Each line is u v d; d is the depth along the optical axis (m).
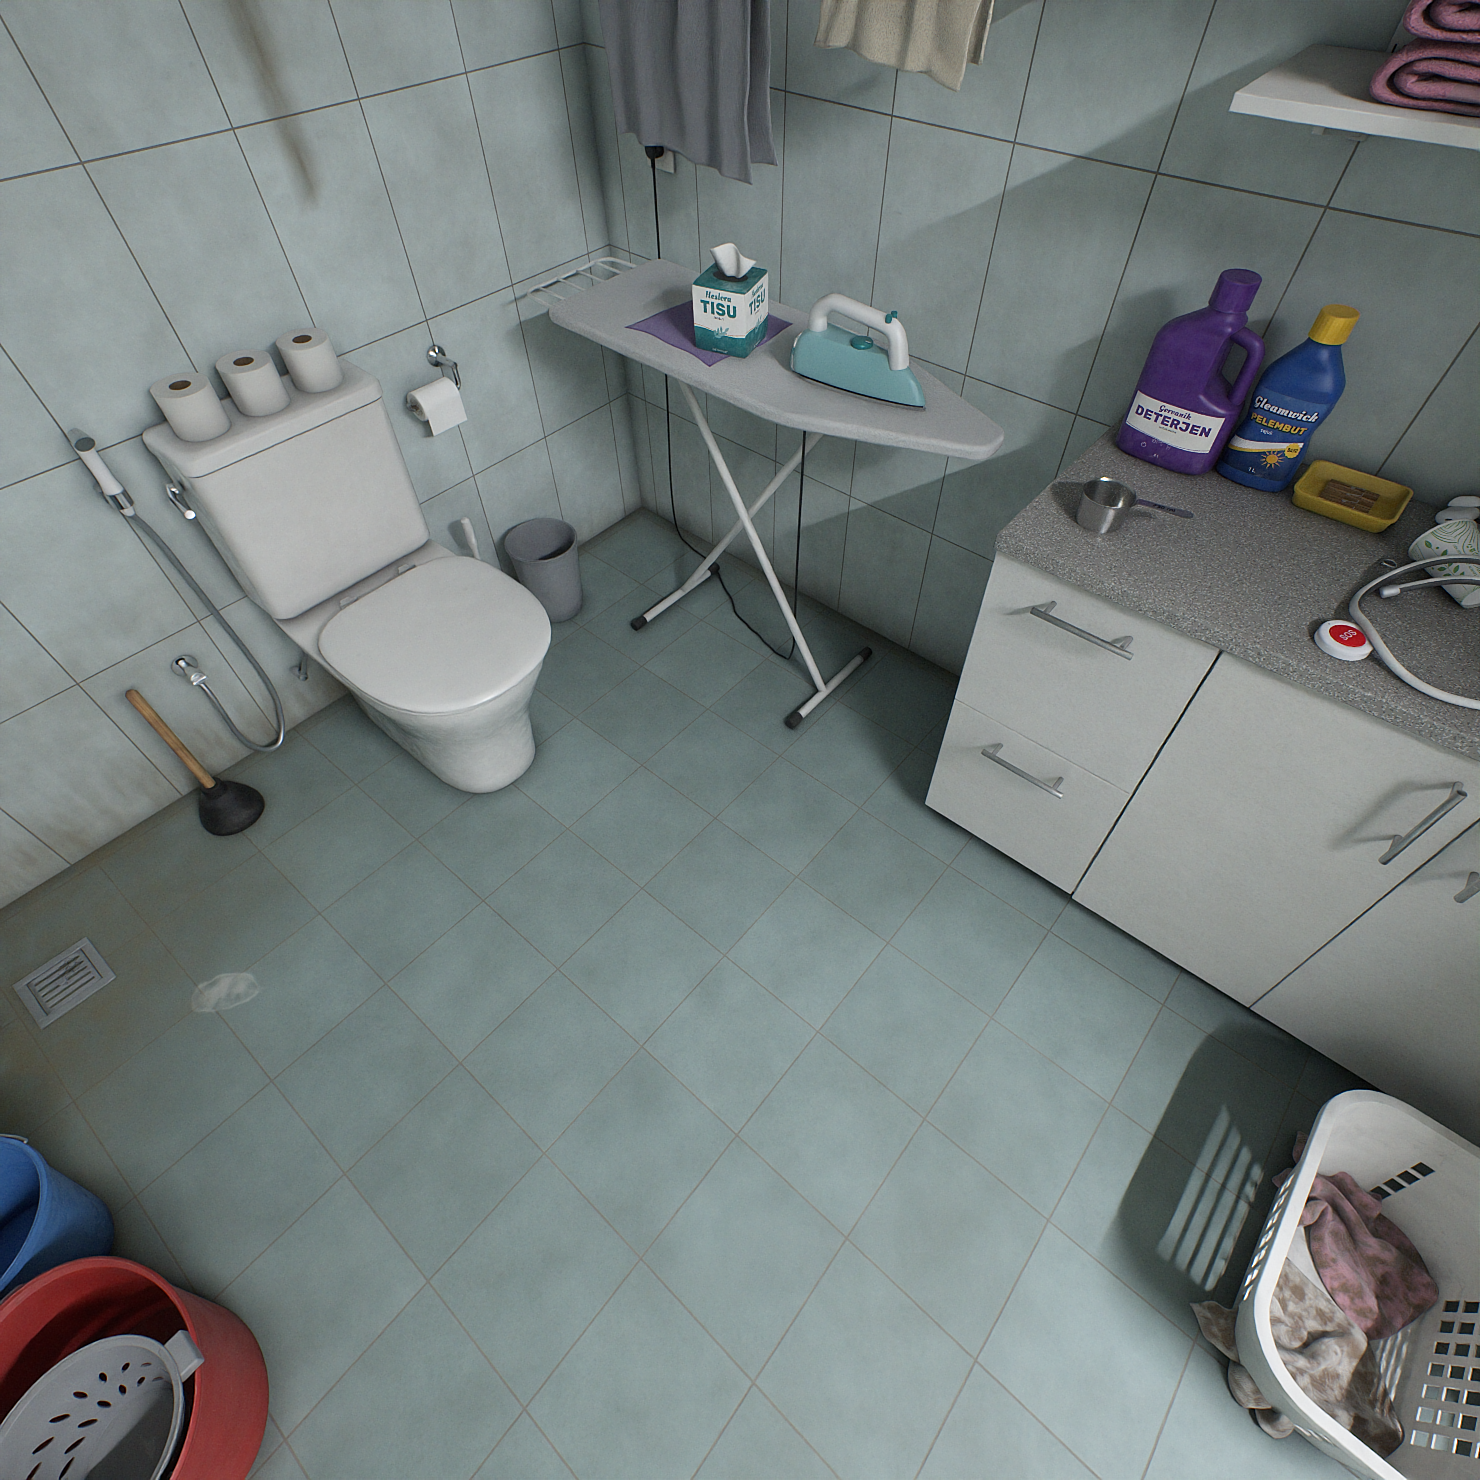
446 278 1.898
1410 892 1.245
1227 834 1.398
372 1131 1.550
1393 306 1.242
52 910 1.847
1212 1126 1.551
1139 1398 1.305
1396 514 1.287
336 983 1.733
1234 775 1.319
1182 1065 1.620
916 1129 1.546
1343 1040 1.509
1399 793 1.164
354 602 1.809
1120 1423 1.286
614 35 1.578
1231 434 1.479
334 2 1.505
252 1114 1.572
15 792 1.750
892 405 1.547
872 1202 1.470
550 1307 1.378
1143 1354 1.339
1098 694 1.397
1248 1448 1.271
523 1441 1.275
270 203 1.574
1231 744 1.289
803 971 1.742
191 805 2.023
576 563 2.343
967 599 2.101
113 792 1.906
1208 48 1.209
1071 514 1.346
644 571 2.585
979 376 1.722
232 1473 1.211
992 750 1.653
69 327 1.444
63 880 1.895
